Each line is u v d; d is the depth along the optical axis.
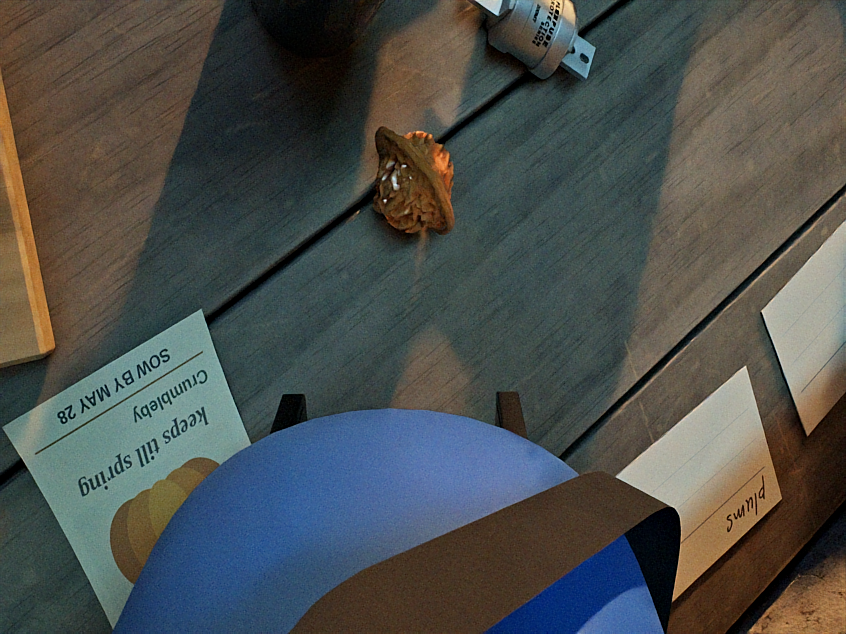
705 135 0.327
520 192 0.296
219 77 0.251
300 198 0.265
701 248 0.333
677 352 0.336
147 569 0.076
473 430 0.082
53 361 0.241
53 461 0.239
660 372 0.332
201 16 0.247
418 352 0.287
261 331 0.264
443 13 0.278
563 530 0.060
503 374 0.302
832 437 0.376
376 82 0.271
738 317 0.345
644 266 0.322
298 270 0.267
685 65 0.320
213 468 0.256
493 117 0.289
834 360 0.368
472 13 0.282
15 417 0.238
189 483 0.253
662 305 0.328
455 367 0.294
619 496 0.072
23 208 0.226
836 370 0.370
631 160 0.314
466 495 0.070
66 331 0.241
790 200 0.349
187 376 0.251
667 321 0.330
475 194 0.289
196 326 0.251
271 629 0.056
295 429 0.085
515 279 0.300
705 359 0.340
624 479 0.328
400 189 0.245
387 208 0.250
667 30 0.315
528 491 0.074
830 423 0.374
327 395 0.275
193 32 0.246
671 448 0.336
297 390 0.271
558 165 0.302
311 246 0.270
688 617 0.352
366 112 0.271
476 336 0.296
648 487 0.333
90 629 0.253
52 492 0.240
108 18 0.237
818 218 0.359
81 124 0.237
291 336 0.268
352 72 0.267
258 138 0.257
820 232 0.359
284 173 0.262
